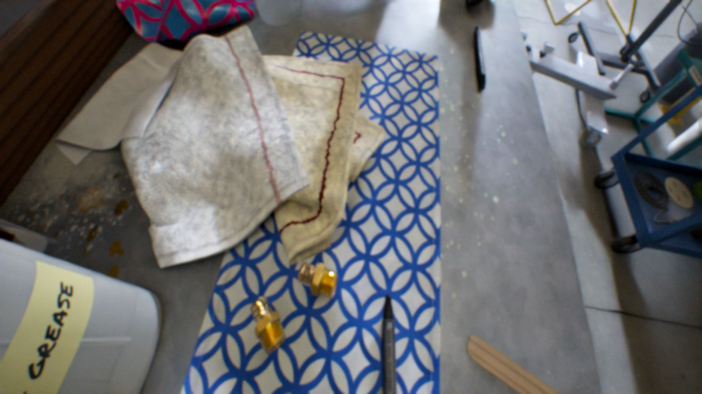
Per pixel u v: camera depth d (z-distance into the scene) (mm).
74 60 305
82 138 283
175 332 218
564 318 240
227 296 231
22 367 119
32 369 123
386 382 202
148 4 379
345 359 217
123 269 237
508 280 253
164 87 299
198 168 263
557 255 266
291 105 316
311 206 255
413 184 290
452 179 298
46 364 129
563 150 1475
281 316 227
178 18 345
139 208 263
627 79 1795
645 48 1980
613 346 1046
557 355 226
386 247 259
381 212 274
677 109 975
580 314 242
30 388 123
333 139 277
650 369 1014
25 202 258
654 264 1210
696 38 1494
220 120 289
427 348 223
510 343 229
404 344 224
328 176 258
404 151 308
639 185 1198
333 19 410
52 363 132
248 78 315
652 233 1024
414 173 296
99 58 335
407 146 311
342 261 251
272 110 298
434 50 392
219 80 299
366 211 274
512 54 401
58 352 135
